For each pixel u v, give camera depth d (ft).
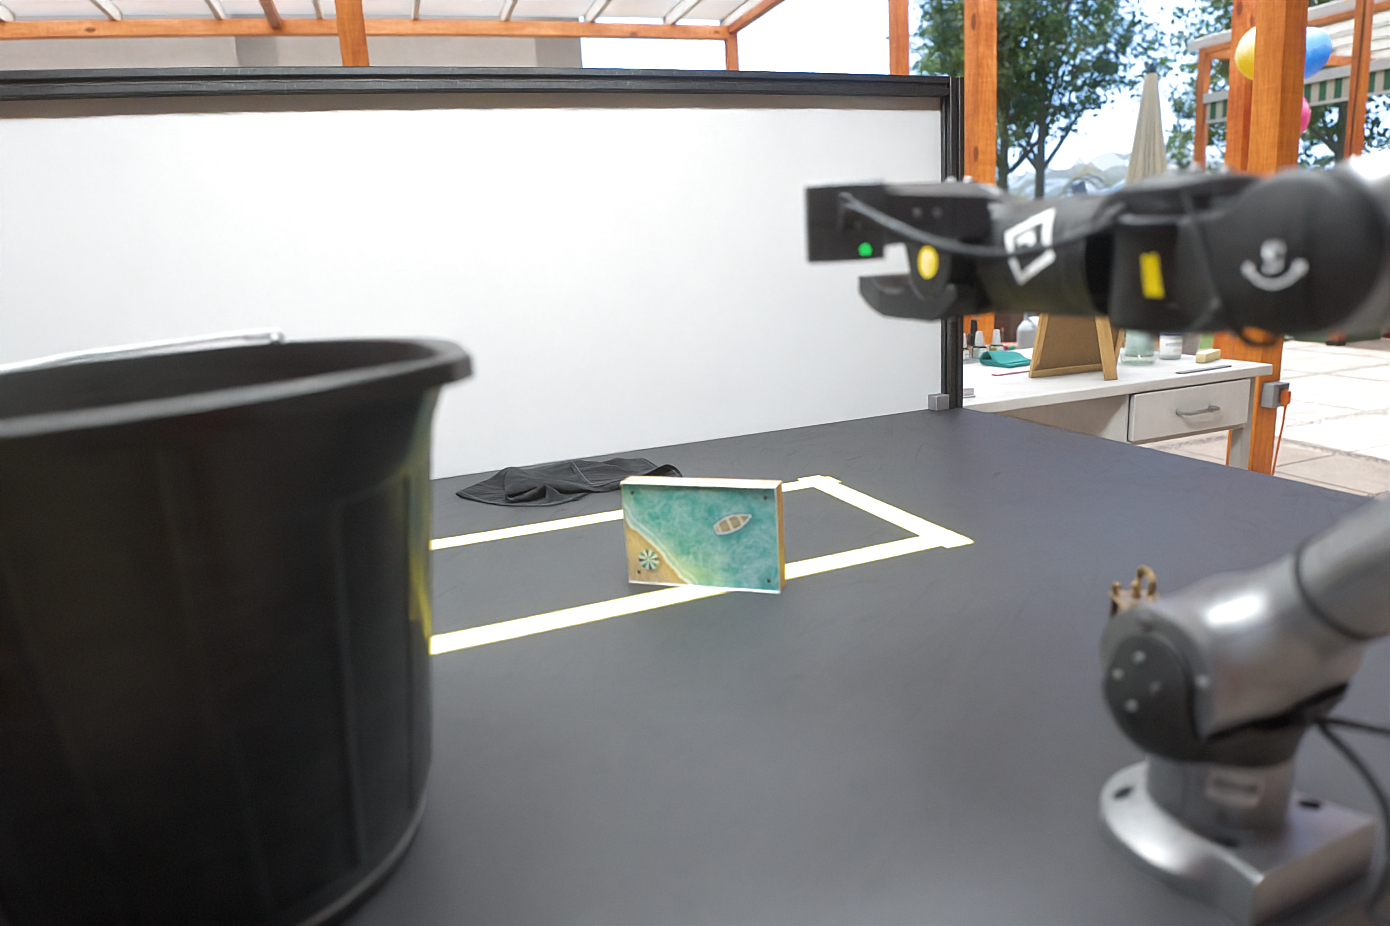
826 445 4.466
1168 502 3.195
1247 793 1.287
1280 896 1.226
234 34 20.887
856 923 1.293
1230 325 1.155
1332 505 3.037
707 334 4.646
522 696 2.054
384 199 3.924
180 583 1.023
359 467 1.185
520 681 2.129
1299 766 1.585
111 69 3.356
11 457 0.849
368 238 3.932
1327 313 1.026
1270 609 1.193
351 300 3.959
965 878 1.371
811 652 2.190
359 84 3.703
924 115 4.868
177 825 1.105
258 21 20.969
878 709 1.899
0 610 0.940
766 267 4.696
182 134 3.576
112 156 3.498
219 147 3.637
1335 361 21.852
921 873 1.389
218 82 3.509
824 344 4.923
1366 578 1.064
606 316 4.421
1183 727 1.223
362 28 10.597
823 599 2.516
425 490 1.428
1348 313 1.019
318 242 3.858
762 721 1.881
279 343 1.806
